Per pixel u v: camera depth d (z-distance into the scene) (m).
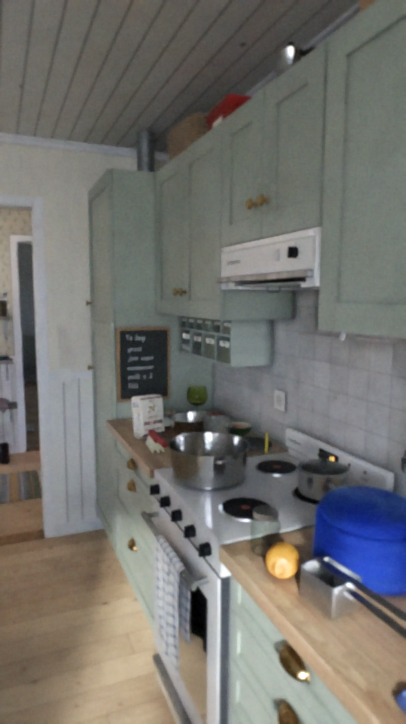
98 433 3.037
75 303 3.054
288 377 2.046
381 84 1.061
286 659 1.011
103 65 1.954
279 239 1.448
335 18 1.621
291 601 1.033
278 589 1.076
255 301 1.915
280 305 1.959
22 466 4.495
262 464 1.862
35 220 2.899
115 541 2.666
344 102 1.165
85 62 1.930
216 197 1.844
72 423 3.137
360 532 1.064
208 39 1.755
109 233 2.465
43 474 3.103
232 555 1.218
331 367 1.779
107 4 1.548
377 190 1.086
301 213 1.343
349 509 1.122
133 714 1.822
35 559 2.899
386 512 1.111
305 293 1.907
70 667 2.052
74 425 3.143
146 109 2.409
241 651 1.277
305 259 1.332
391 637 0.925
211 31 1.703
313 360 1.878
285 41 1.767
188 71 2.004
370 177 1.104
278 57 1.611
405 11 0.983
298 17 1.616
